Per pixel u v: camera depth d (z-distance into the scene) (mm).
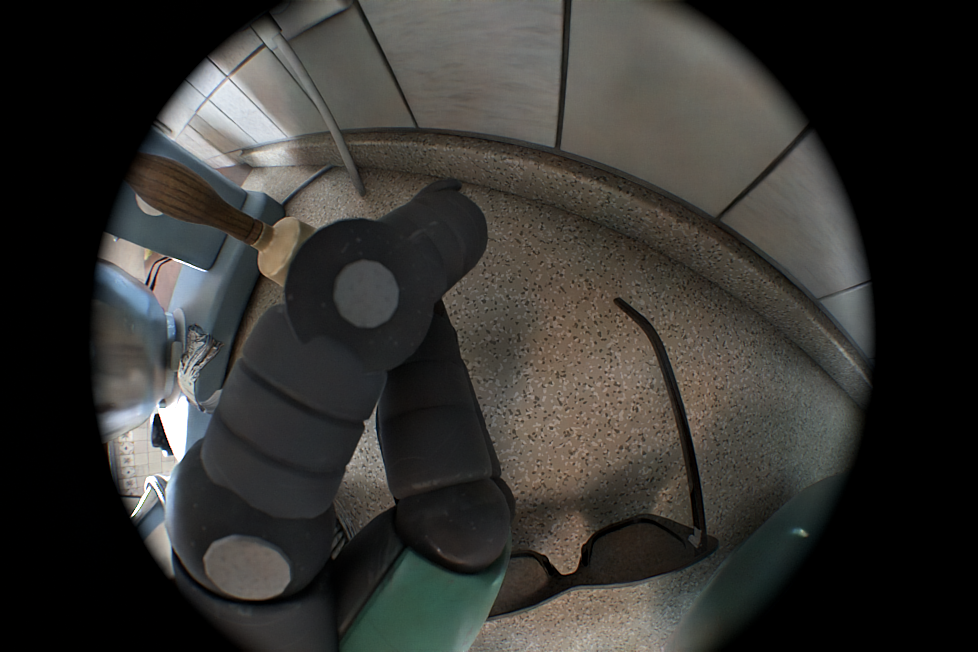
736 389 112
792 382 100
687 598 89
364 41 67
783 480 89
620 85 60
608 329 134
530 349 140
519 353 140
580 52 54
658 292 131
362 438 149
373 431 148
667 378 93
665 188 96
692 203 93
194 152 249
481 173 146
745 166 55
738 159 55
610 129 83
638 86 56
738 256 92
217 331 157
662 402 122
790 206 51
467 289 151
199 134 174
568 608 107
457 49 68
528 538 122
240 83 88
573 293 140
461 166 146
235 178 269
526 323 142
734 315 118
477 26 55
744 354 113
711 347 120
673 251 124
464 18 52
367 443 148
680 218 101
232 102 112
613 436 124
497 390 139
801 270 69
